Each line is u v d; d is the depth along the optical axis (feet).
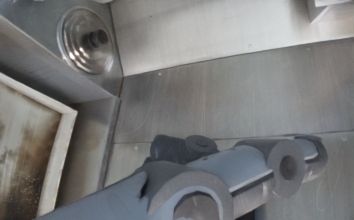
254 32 1.594
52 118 1.910
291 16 1.472
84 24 1.631
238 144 0.260
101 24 1.835
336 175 1.083
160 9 1.828
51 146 1.870
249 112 1.455
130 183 0.167
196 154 0.336
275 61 1.524
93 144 1.834
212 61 1.753
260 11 1.544
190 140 0.356
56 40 1.468
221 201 0.171
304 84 1.372
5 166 1.477
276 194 0.207
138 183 0.166
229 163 0.197
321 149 0.255
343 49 1.345
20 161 1.594
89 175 1.716
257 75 1.540
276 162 0.210
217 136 1.481
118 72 2.055
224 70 1.671
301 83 1.383
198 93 1.684
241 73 1.600
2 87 1.517
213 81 1.672
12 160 1.535
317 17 1.170
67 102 2.194
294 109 1.338
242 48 1.654
